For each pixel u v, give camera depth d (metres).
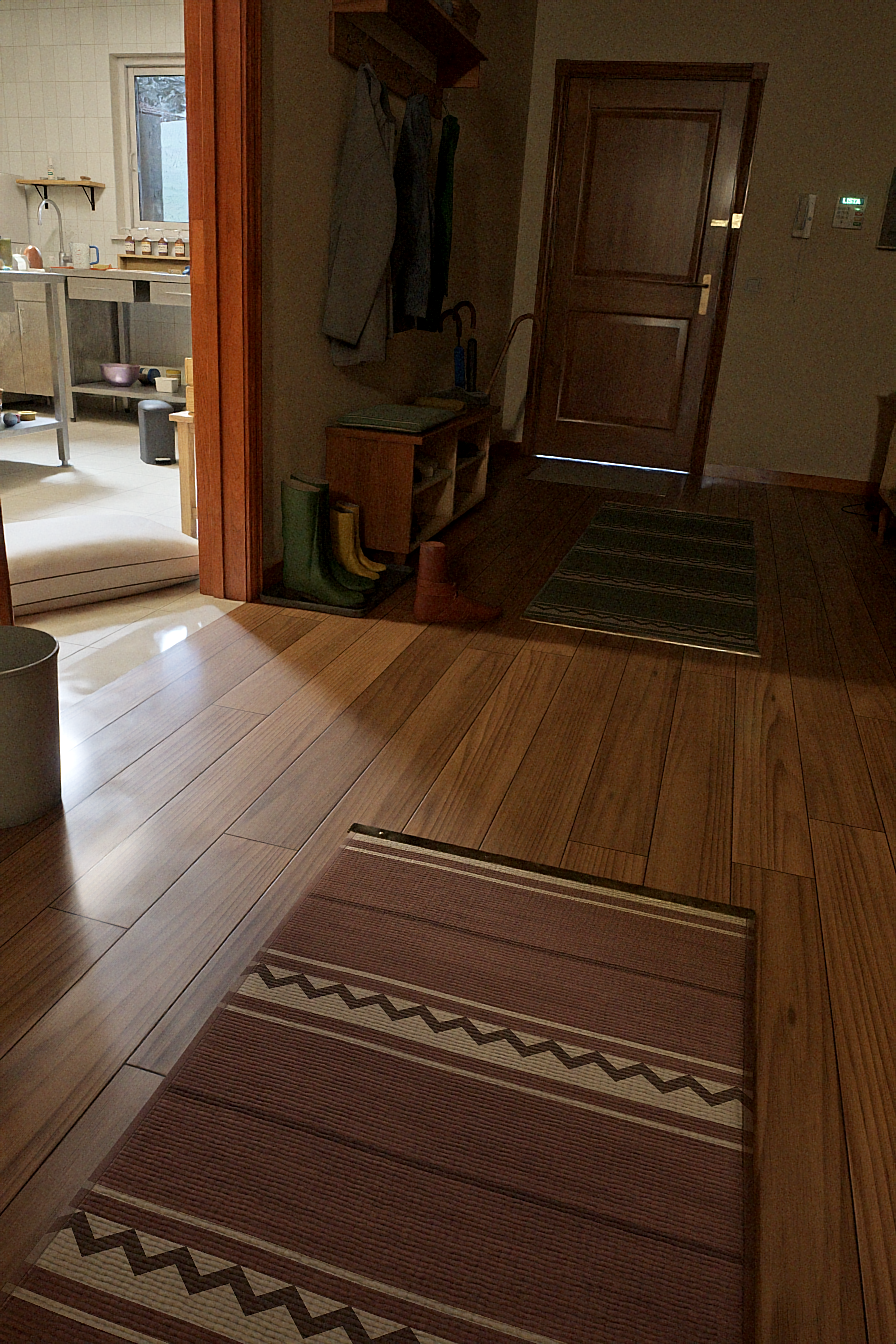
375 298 2.992
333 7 2.685
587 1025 1.263
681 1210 1.008
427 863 1.597
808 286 4.961
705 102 4.802
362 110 2.798
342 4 2.676
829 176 4.756
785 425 5.236
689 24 4.698
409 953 1.378
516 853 1.651
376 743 2.011
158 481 4.340
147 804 1.722
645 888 1.566
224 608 2.754
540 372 5.523
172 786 1.788
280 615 2.728
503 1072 1.177
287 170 2.610
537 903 1.511
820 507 4.798
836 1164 1.080
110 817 1.673
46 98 5.794
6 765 1.567
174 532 2.929
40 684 1.566
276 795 1.783
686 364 5.277
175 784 1.795
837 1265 0.961
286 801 1.765
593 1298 0.911
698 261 5.083
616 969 1.373
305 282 2.838
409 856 1.613
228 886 1.508
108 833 1.625
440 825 1.721
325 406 3.139
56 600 2.634
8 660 1.709
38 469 4.432
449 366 4.433
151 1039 1.195
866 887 1.618
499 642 2.636
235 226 2.433
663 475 5.366
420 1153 1.057
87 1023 1.212
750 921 1.501
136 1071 1.144
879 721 2.292
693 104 4.820
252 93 2.331
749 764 2.031
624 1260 0.950
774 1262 0.961
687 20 4.694
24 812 1.622
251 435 2.650
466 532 3.799
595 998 1.313
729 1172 1.057
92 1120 1.073
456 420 3.489
